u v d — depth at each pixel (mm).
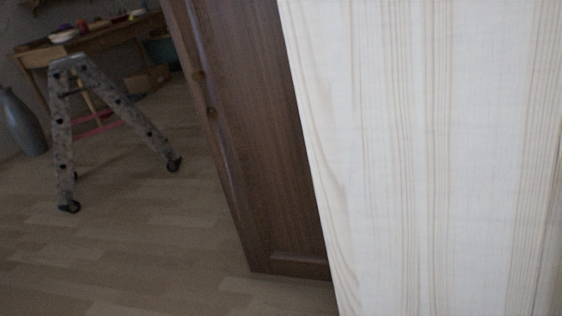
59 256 1894
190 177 2330
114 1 4391
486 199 474
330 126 492
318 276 1212
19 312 1603
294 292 1397
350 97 462
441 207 501
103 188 2442
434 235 527
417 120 450
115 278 1666
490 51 388
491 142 435
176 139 2905
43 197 2508
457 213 498
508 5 363
